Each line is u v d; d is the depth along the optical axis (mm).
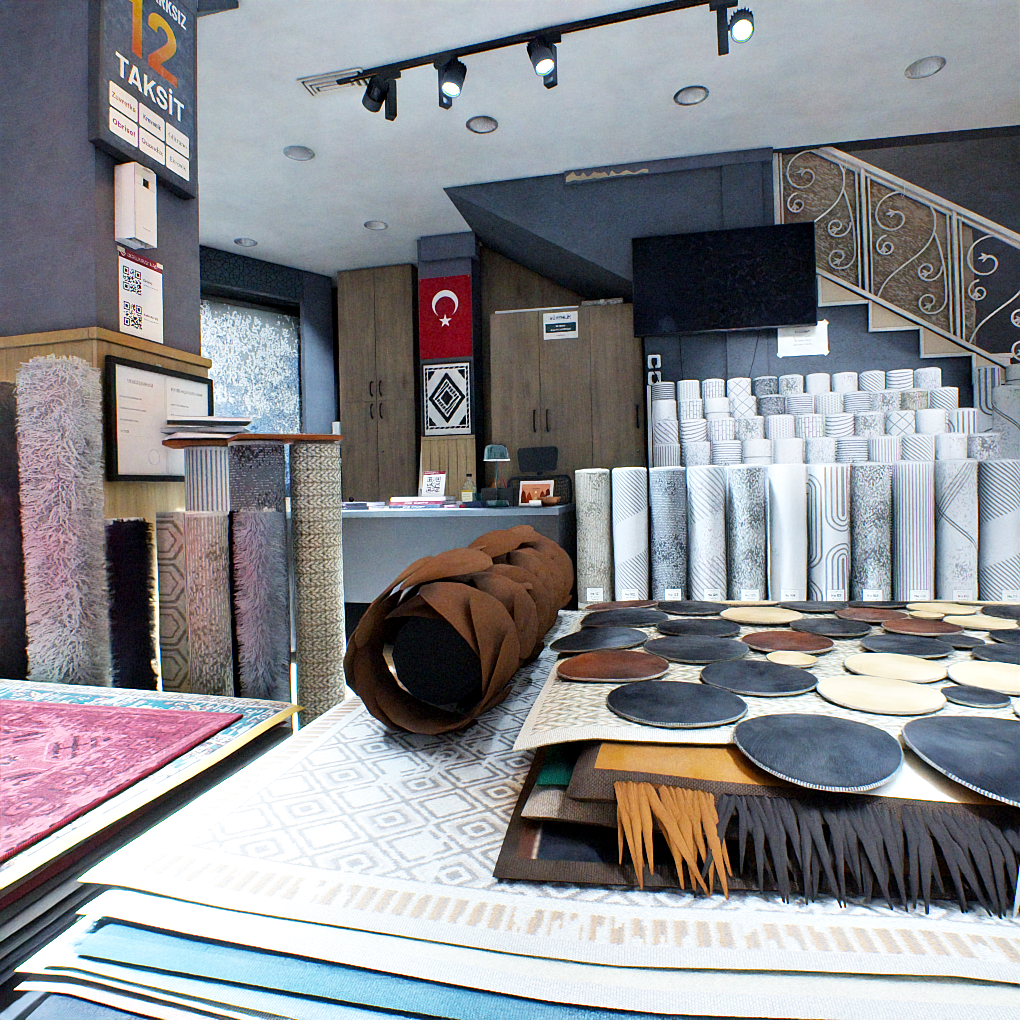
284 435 1895
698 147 4111
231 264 5725
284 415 6463
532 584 1240
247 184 4458
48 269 1956
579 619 1429
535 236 4542
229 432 2064
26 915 752
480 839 667
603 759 643
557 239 4450
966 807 544
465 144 4025
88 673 1664
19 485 1744
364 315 6252
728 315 4088
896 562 2774
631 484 2956
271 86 3370
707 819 567
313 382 6333
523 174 4439
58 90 1937
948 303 4023
